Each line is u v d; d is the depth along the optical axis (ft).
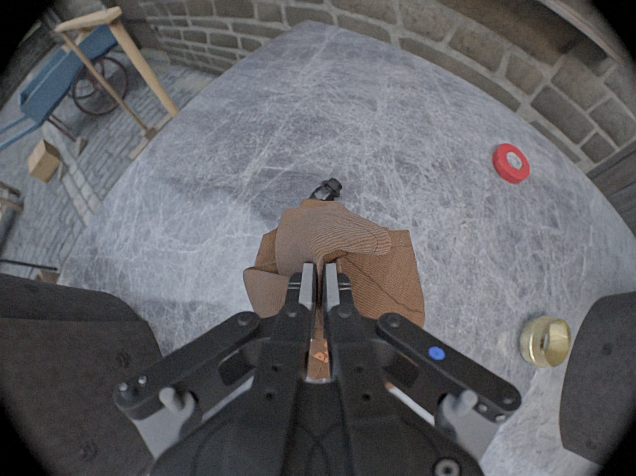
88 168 4.370
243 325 0.266
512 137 1.130
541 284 0.894
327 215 0.639
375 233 0.572
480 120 1.160
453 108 1.183
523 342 0.793
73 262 0.993
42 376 0.301
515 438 0.693
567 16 0.681
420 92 1.217
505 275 0.917
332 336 0.256
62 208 4.098
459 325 0.872
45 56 9.917
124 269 0.975
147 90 4.999
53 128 5.215
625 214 1.757
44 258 3.756
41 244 3.853
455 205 1.013
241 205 1.040
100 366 0.521
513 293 0.892
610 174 1.675
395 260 0.915
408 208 1.014
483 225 0.984
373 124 1.145
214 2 2.665
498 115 1.178
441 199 1.023
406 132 1.129
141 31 4.932
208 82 4.833
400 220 1.000
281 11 2.466
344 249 0.472
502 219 0.989
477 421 0.164
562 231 0.961
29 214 4.169
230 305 0.923
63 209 4.102
